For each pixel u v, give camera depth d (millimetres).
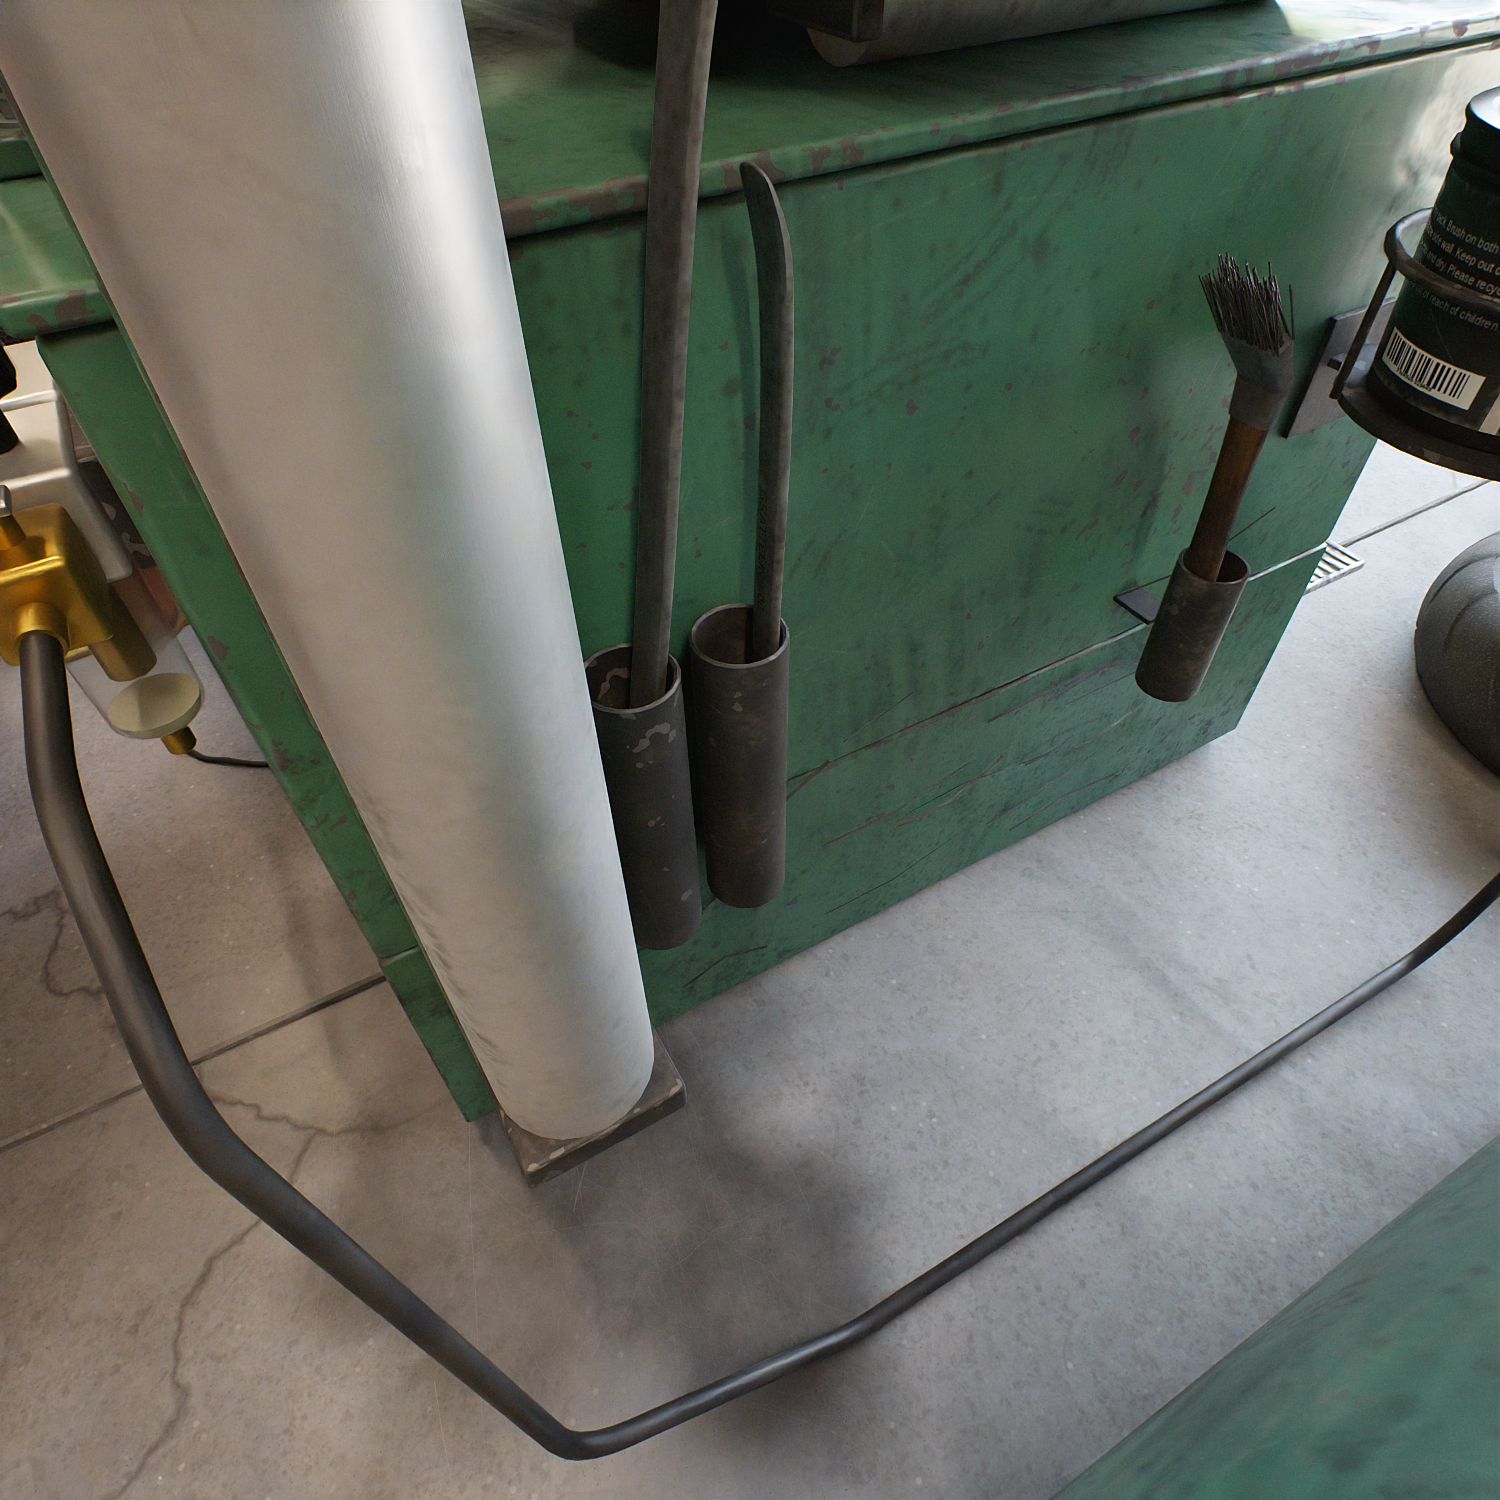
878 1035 754
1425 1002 763
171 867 882
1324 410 648
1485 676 890
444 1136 706
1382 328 621
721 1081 731
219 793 944
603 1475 566
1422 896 832
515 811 256
